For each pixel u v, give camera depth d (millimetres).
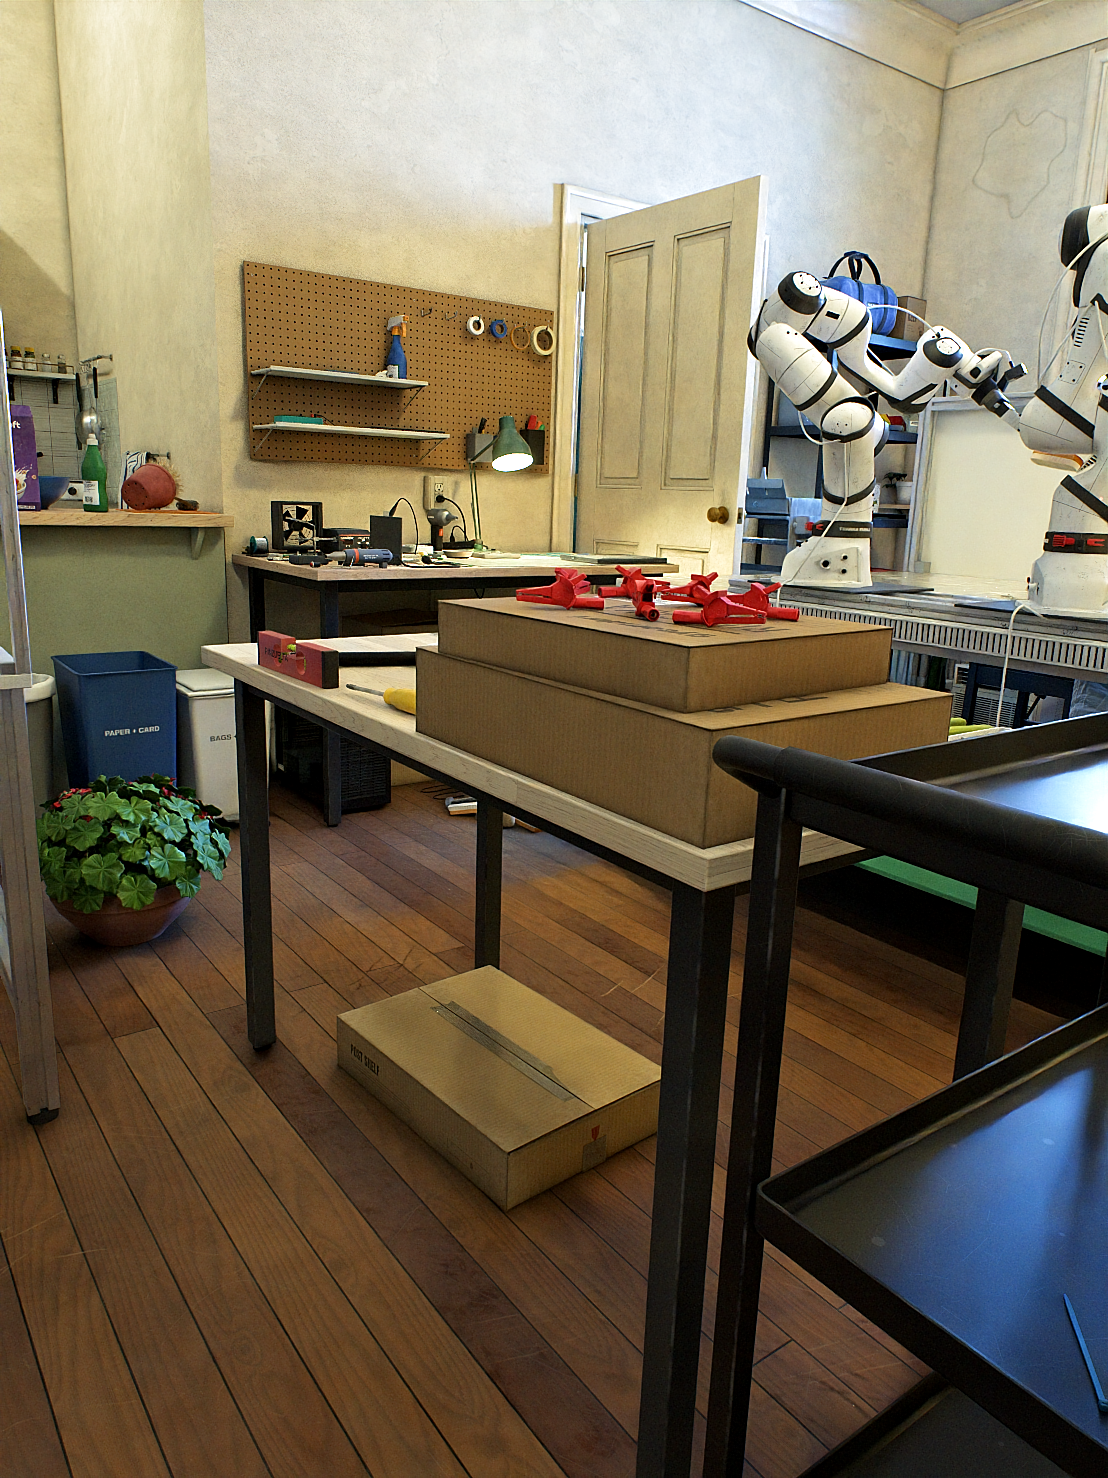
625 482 4041
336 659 1412
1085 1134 953
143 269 3842
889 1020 2090
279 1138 1644
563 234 3961
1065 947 2471
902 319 4797
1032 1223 831
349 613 3782
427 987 1945
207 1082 1790
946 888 2163
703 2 4143
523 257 3902
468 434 3873
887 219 5029
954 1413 1060
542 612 1036
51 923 2405
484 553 3708
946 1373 679
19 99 4437
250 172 3270
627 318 3917
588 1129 1573
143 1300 1309
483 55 3645
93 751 2828
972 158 4999
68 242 4654
